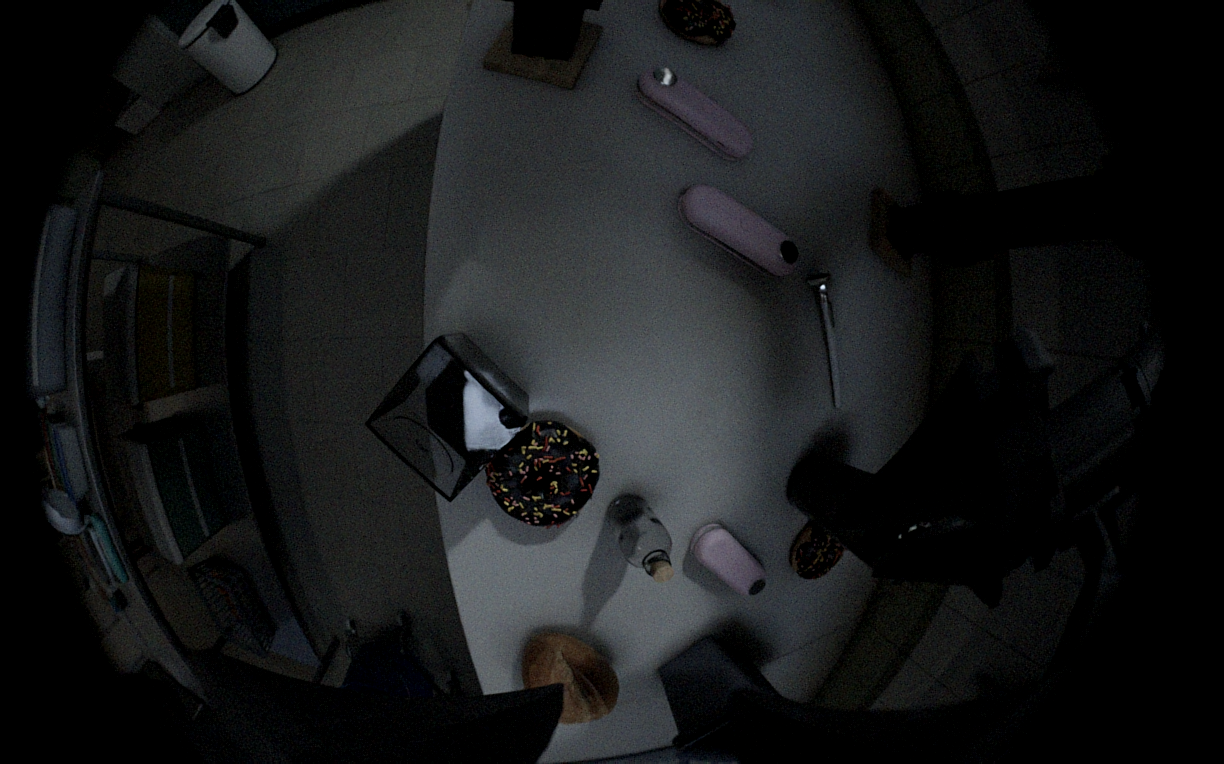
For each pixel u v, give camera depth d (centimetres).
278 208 93.2
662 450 31.8
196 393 73.8
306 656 88.9
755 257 29.4
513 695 5.3
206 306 72.5
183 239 80.2
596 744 36.6
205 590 92.1
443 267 26.9
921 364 38.8
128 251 64.6
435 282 26.9
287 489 104.3
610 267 29.3
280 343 99.7
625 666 34.5
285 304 98.7
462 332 27.7
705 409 32.2
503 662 31.6
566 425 28.7
